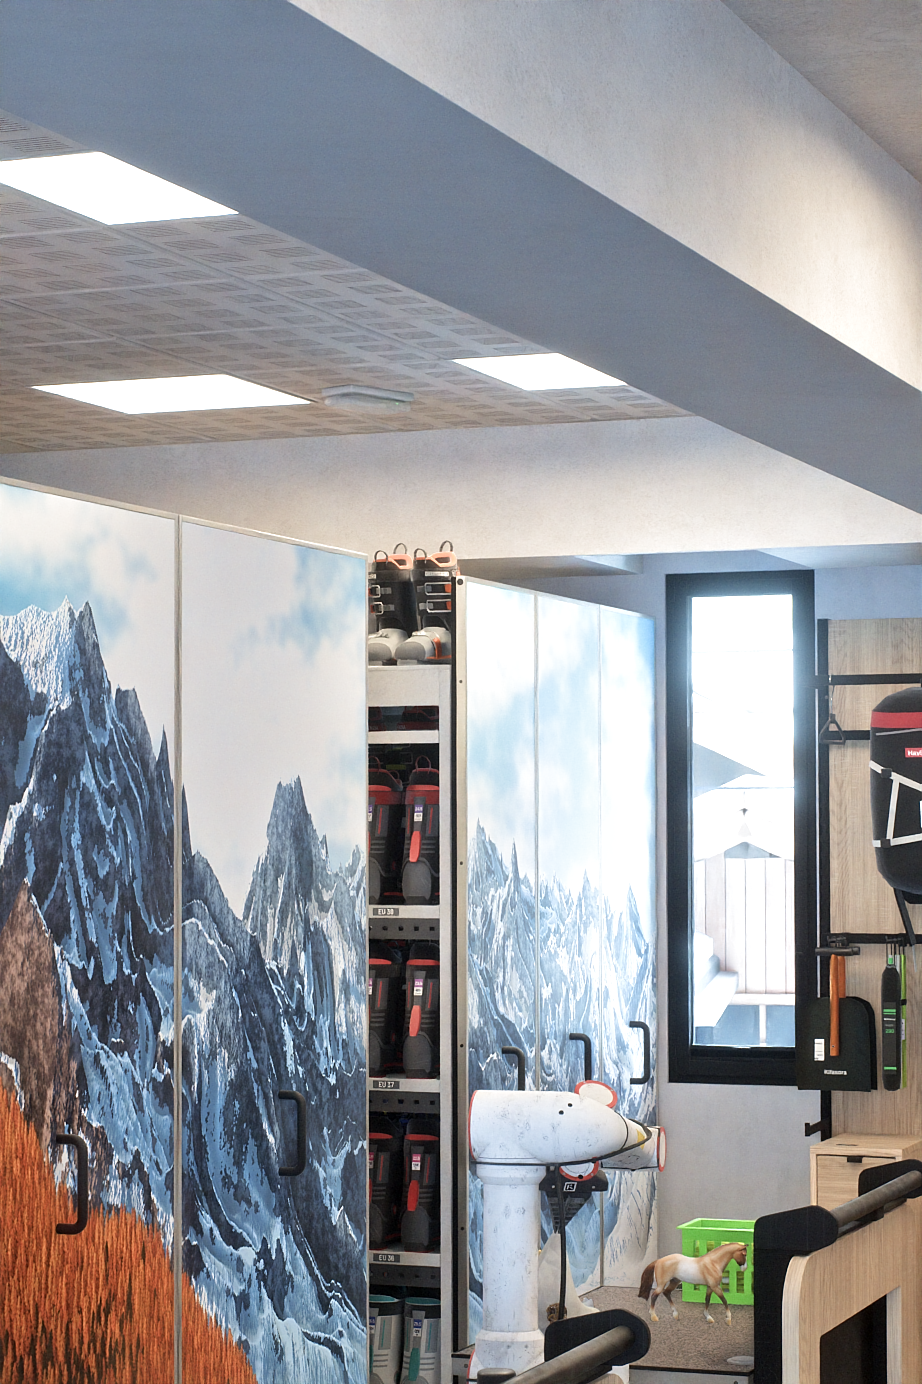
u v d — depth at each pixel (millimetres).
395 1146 7900
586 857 8657
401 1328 7912
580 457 8699
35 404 8297
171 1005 6170
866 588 9113
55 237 5948
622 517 8645
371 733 7872
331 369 7679
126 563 6020
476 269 4238
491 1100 4930
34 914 5644
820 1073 8874
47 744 5704
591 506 8681
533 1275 4911
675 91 4037
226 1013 6412
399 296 6626
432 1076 7836
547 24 3553
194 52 3043
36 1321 5619
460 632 7784
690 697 9327
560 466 8720
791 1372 5101
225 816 6426
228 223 5818
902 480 6838
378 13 3064
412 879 7838
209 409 8407
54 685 5734
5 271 6310
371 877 7883
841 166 4905
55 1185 5698
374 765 8288
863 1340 5819
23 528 5633
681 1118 9256
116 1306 5918
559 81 3590
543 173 3615
